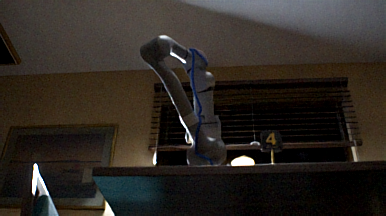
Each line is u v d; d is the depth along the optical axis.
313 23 2.896
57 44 3.130
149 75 3.285
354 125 2.845
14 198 2.710
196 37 3.041
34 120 3.112
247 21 2.905
